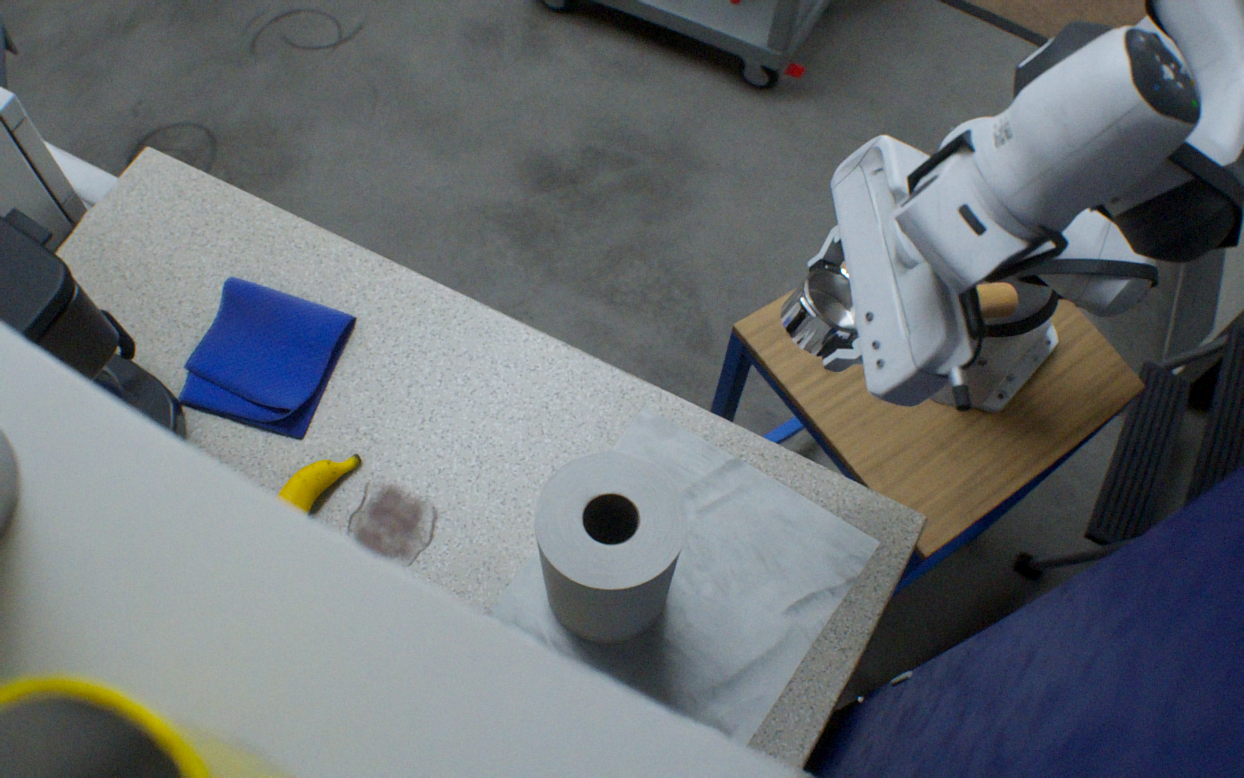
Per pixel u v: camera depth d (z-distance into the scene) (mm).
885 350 677
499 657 305
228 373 1065
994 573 1928
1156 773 299
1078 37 599
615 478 793
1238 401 1574
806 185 2295
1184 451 2041
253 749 271
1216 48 686
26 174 1088
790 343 1303
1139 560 432
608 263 2197
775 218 2255
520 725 297
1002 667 561
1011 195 593
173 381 1072
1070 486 2005
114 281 1124
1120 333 2157
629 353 2110
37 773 234
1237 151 640
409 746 293
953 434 1255
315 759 290
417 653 305
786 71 2303
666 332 2131
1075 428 1261
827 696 949
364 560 317
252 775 236
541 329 2129
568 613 889
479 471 1038
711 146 2334
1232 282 1826
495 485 1032
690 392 2076
